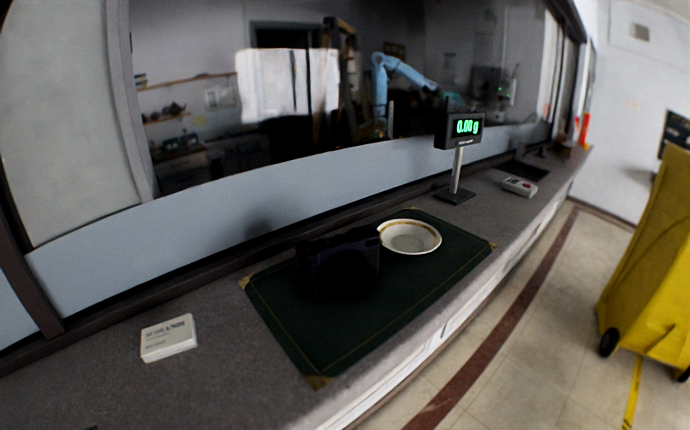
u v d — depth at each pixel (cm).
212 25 218.2
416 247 51.4
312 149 178.5
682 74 125.5
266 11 245.5
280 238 51.4
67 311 30.3
